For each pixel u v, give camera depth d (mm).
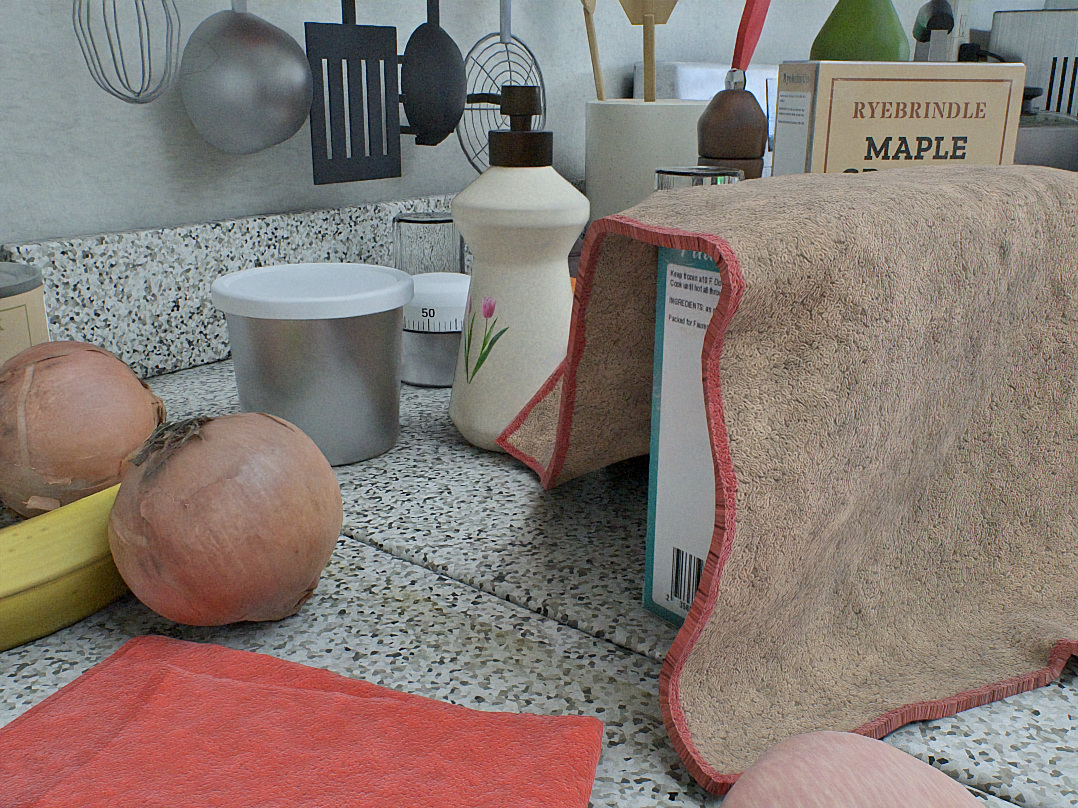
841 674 311
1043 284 350
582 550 409
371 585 379
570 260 773
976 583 351
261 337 471
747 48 819
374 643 340
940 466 339
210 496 313
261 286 492
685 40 1068
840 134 622
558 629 350
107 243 596
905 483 324
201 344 659
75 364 399
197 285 648
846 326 279
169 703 292
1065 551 361
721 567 267
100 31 587
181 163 643
